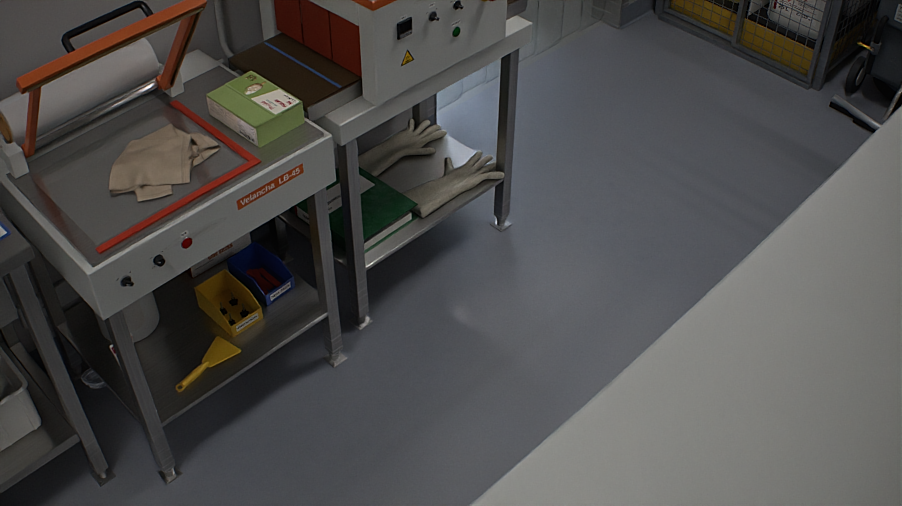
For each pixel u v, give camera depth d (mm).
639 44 4317
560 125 3853
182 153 2283
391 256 3304
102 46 1980
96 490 2606
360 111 2532
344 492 2622
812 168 3670
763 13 4249
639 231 3397
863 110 3972
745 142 3786
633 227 3412
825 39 3908
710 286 3199
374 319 3094
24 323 2736
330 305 2783
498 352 2994
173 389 2582
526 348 3005
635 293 3176
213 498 2600
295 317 2779
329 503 2596
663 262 3283
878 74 3883
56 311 2715
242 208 2289
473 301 3151
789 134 3831
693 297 3162
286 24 2679
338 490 2627
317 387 2891
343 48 2534
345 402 2851
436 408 2836
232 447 2727
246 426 2783
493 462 2697
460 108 3935
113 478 2638
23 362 2635
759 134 3827
